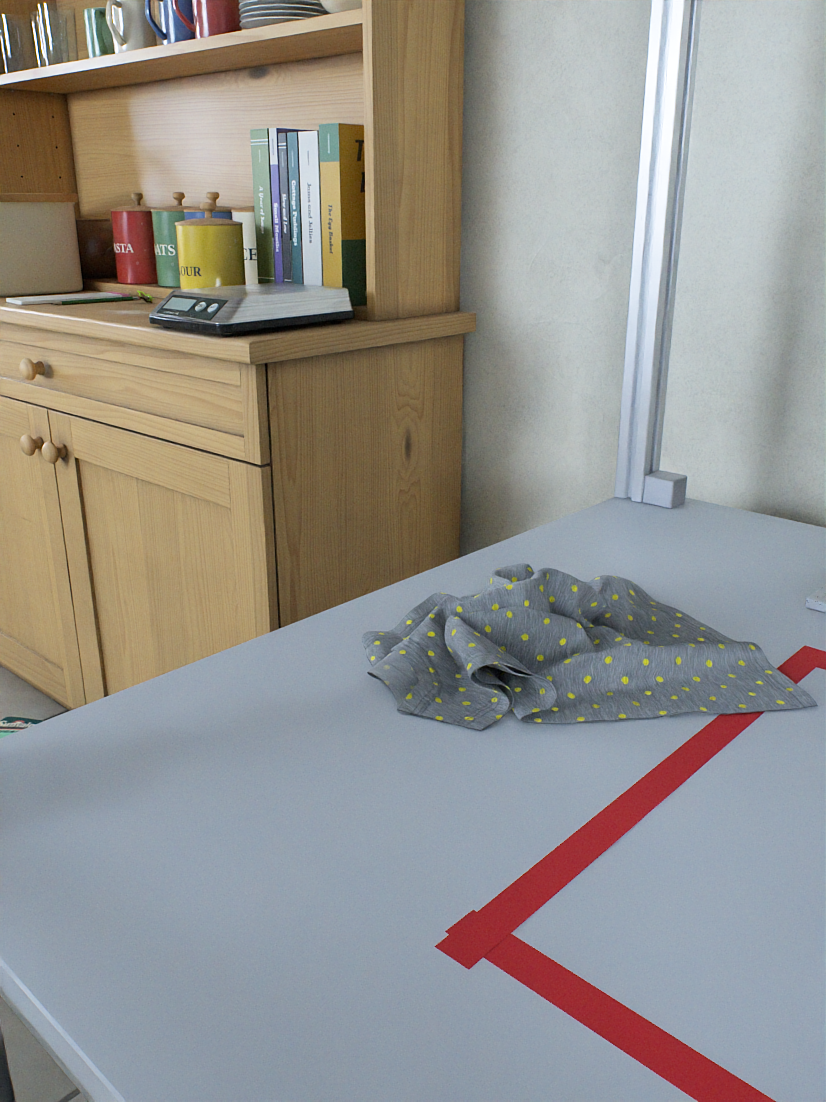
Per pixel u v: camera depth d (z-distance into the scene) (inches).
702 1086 15.87
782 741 26.05
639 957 18.59
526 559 39.36
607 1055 16.45
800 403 49.36
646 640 31.85
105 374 61.06
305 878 20.77
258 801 23.44
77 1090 47.96
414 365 59.25
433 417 61.75
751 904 19.99
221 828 22.43
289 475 53.61
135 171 81.21
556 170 55.46
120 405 60.78
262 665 30.34
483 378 62.95
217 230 57.52
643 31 49.98
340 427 55.71
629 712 27.28
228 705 27.93
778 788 23.95
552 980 18.03
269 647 31.57
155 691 28.73
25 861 21.31
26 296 71.66
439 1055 16.45
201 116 73.68
